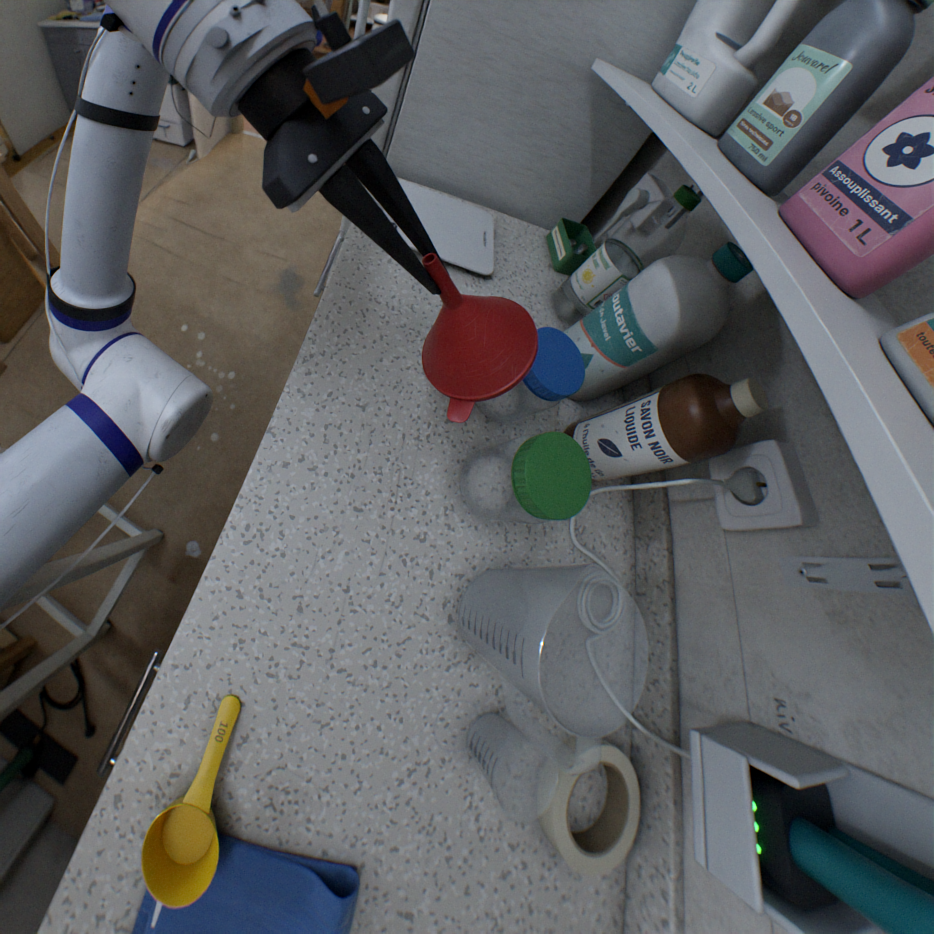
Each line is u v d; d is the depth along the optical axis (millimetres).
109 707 393
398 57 148
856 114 126
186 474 936
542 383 285
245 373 1214
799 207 130
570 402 385
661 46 340
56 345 398
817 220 114
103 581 647
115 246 386
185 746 116
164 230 1646
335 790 99
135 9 162
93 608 583
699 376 202
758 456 149
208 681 162
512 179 618
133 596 637
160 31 165
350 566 254
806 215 123
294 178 187
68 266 370
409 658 187
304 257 1624
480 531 277
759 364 200
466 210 618
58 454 268
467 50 487
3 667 342
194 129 1887
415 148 657
